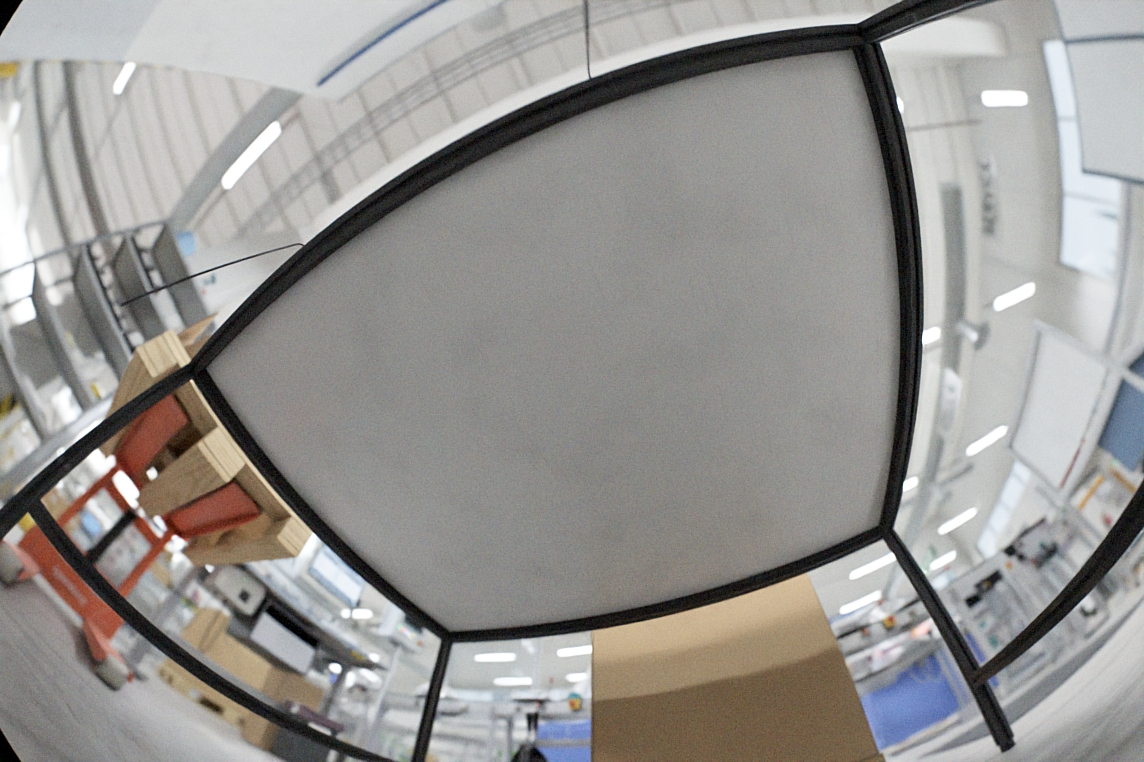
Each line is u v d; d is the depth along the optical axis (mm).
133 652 671
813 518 845
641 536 854
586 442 718
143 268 1356
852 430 710
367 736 1732
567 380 654
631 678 948
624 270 563
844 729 564
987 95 2245
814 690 695
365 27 1381
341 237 492
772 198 501
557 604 1018
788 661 803
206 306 1857
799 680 741
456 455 738
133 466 903
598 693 934
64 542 201
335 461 760
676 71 390
